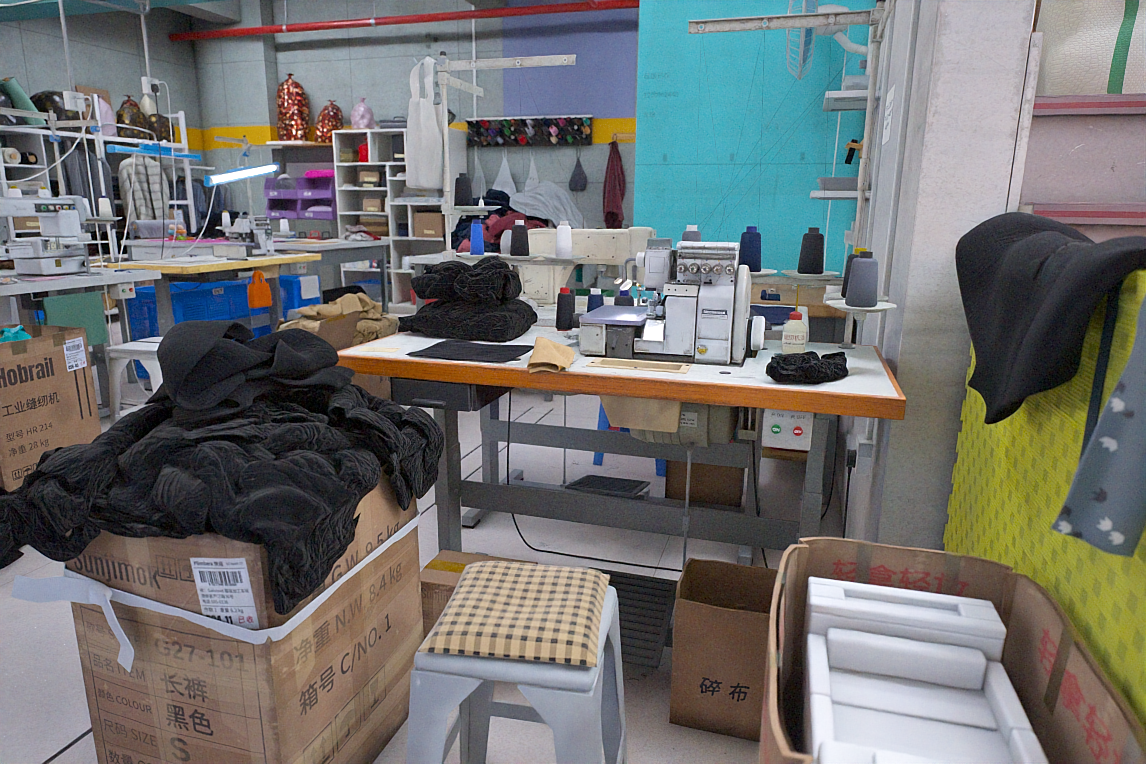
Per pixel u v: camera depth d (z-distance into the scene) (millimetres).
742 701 1513
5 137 6149
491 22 6941
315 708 1250
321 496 1116
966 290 1283
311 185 7689
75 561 1213
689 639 1517
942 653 903
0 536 2222
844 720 846
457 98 7208
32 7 4228
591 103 6831
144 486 1108
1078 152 1542
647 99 3286
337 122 7421
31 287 3057
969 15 1407
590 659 1028
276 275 4744
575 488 2545
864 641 928
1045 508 1019
